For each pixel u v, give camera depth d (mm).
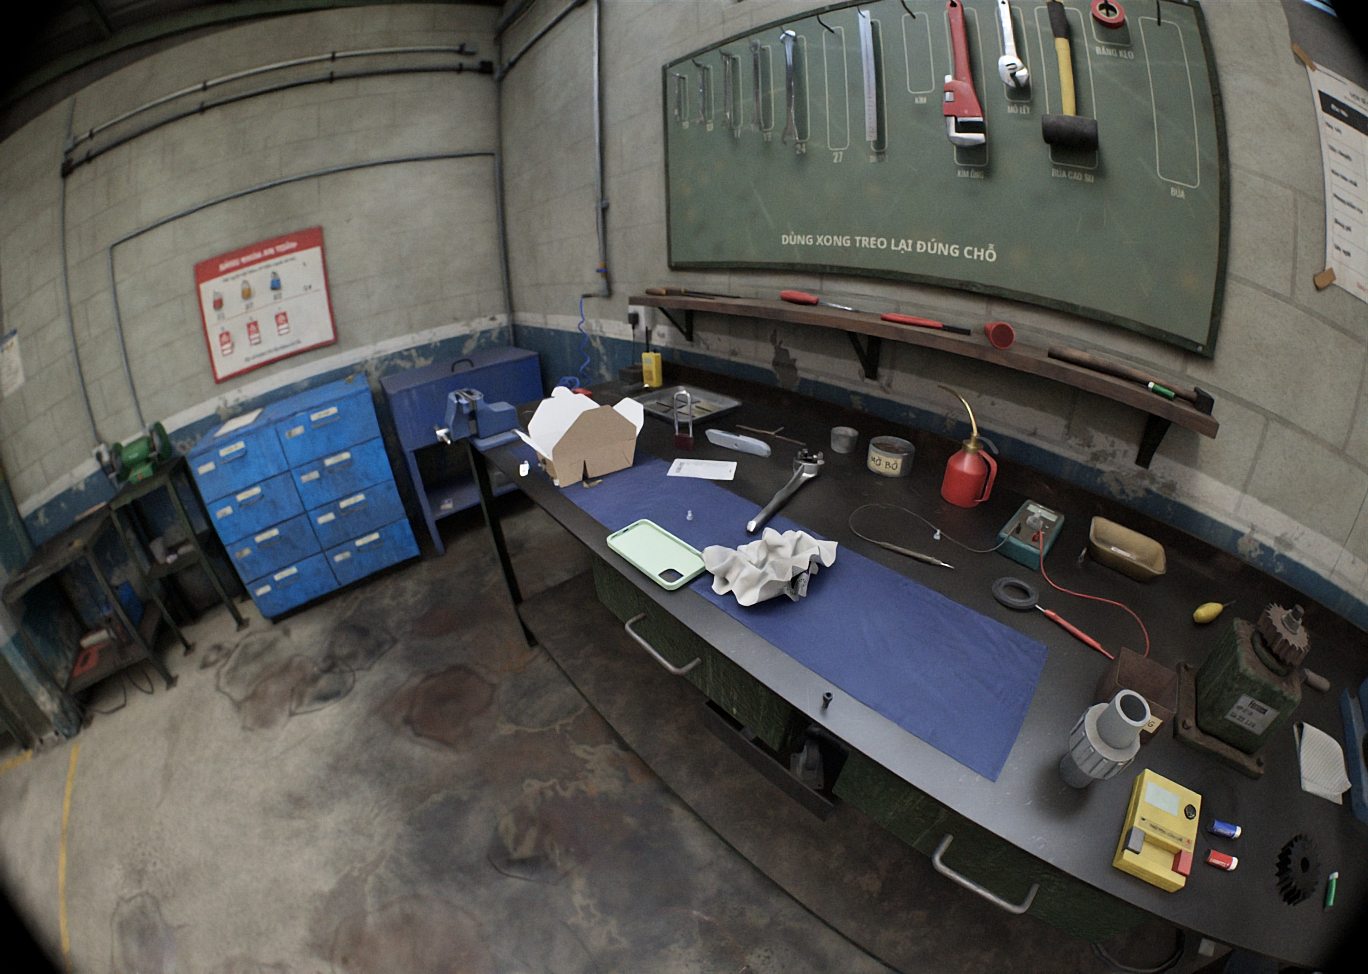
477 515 2447
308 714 1176
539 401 1343
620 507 772
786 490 767
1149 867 159
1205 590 447
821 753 986
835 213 870
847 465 898
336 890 662
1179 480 513
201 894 414
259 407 1580
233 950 325
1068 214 521
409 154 1631
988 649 452
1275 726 158
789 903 793
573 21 1181
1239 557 416
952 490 741
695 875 878
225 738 960
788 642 496
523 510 2490
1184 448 493
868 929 588
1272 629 192
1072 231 529
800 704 420
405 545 1925
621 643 1370
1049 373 553
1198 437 466
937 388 867
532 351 2338
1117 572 534
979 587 551
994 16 408
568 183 1585
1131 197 416
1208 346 400
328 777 980
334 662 1420
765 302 1027
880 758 355
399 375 1967
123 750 650
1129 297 494
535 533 2283
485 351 2289
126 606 985
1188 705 284
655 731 1087
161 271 957
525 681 1450
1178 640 383
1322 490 250
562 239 1753
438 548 2076
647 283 1448
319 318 1660
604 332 1743
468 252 2081
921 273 787
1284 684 160
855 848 764
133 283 853
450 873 813
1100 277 523
